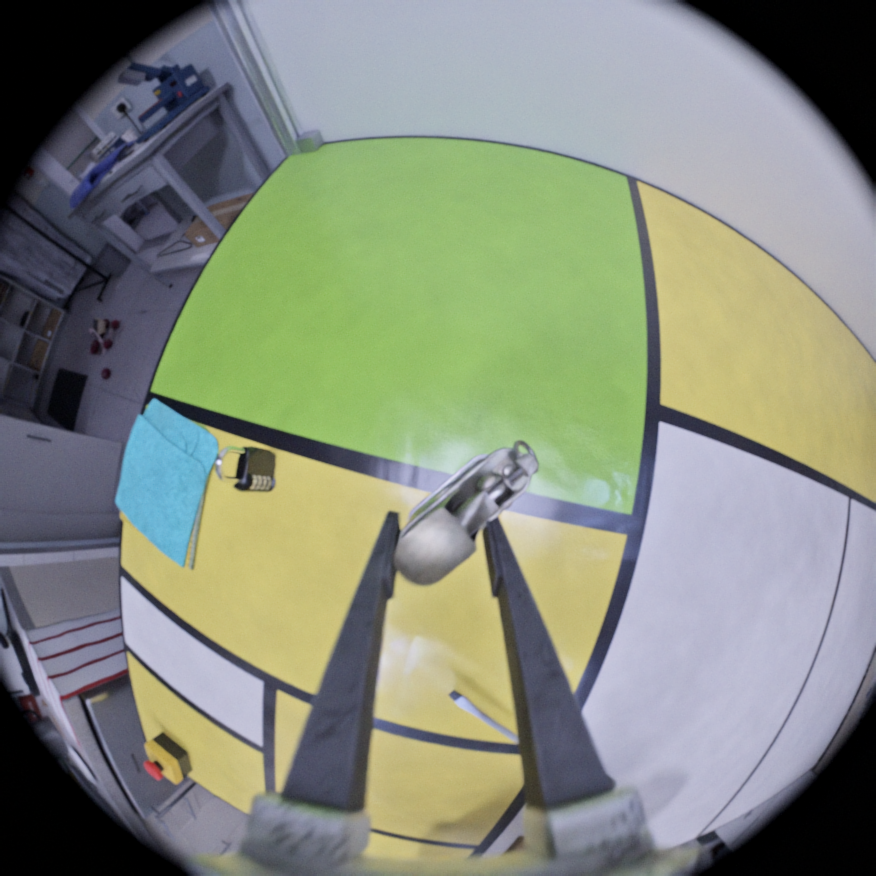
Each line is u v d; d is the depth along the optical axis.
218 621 0.257
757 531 0.237
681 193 0.313
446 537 0.091
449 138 0.360
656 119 0.208
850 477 0.223
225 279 0.332
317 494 0.275
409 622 0.251
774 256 0.298
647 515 0.254
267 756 0.221
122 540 0.279
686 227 0.310
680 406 0.268
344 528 0.269
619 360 0.280
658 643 0.229
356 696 0.051
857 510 0.210
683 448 0.261
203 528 0.276
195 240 1.002
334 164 0.363
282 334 0.306
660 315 0.286
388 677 0.242
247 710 0.236
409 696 0.237
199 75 0.323
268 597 0.260
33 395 1.249
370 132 0.363
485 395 0.281
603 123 0.257
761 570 0.228
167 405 0.305
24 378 1.164
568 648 0.238
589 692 0.226
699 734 0.192
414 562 0.089
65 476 0.689
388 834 0.189
